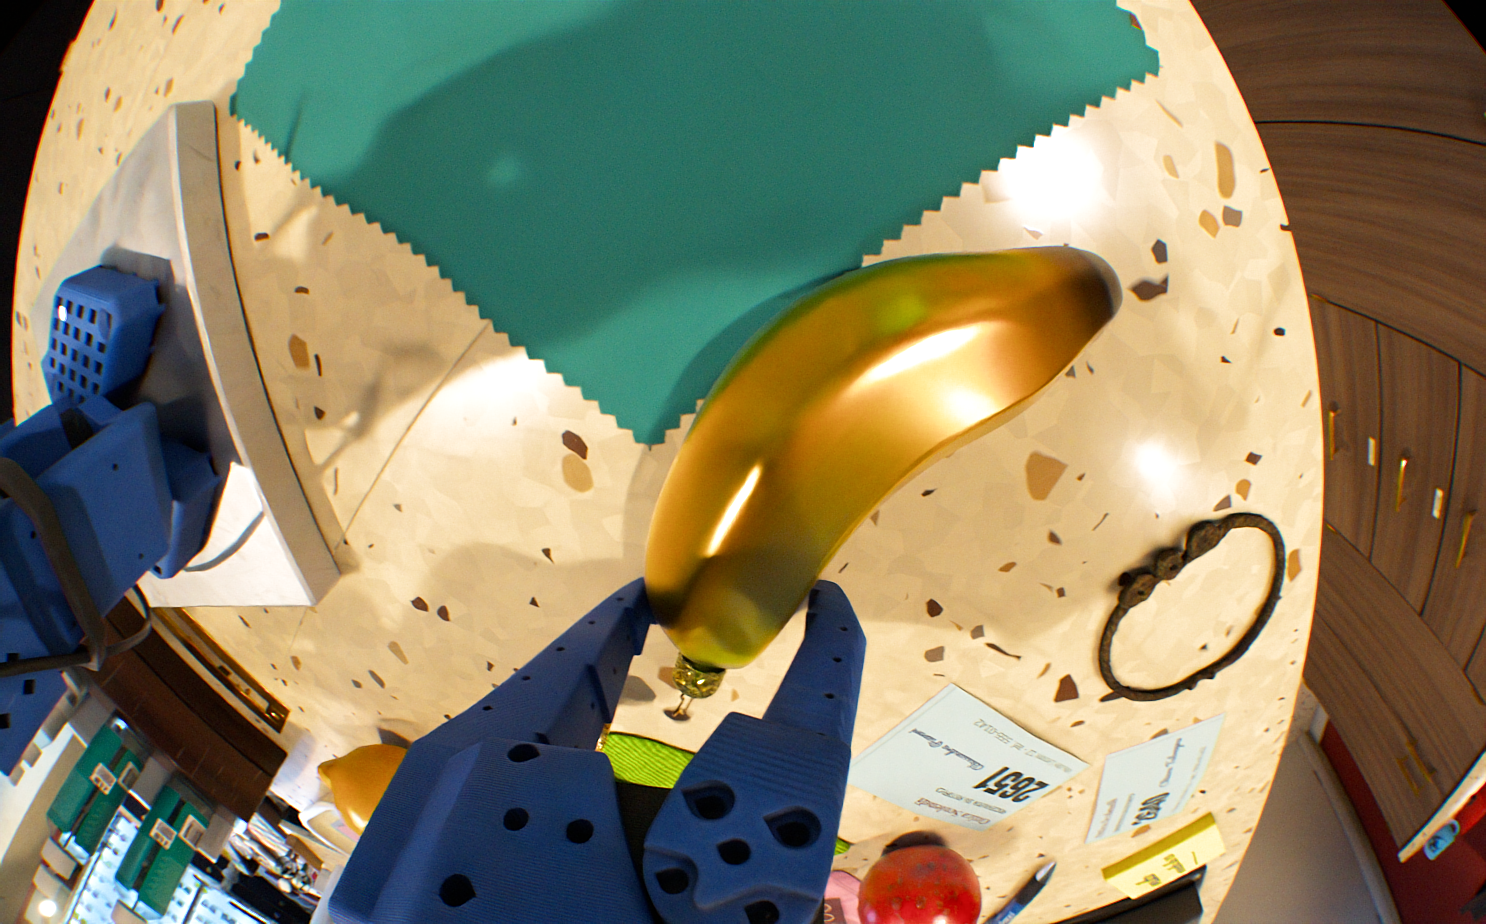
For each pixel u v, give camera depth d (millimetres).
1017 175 67
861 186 73
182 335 70
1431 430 314
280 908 2492
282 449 109
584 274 84
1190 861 232
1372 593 652
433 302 90
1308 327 66
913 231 78
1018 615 133
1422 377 289
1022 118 59
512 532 128
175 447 86
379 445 113
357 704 189
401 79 51
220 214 62
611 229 79
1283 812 1441
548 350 95
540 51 55
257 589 126
